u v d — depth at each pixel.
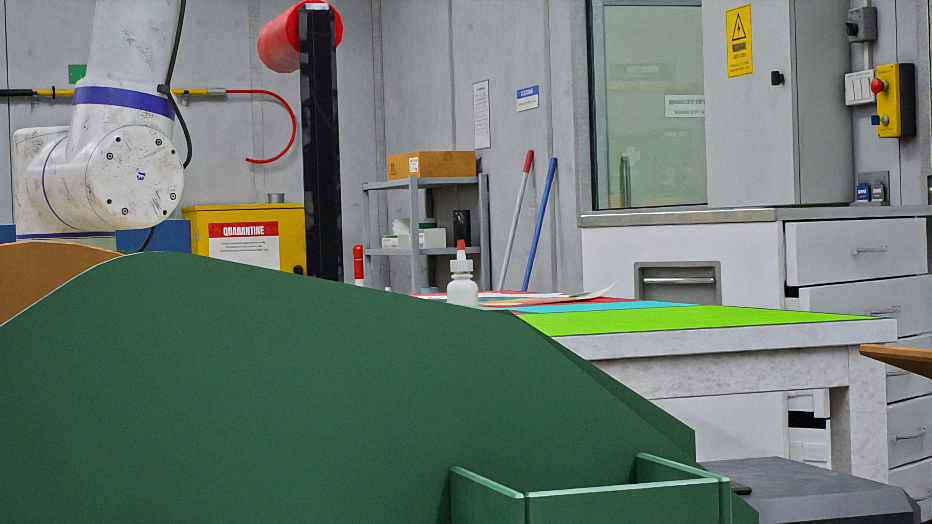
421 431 0.582
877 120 4.481
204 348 0.560
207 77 9.196
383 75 9.441
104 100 2.589
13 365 0.543
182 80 9.156
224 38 9.222
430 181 7.737
